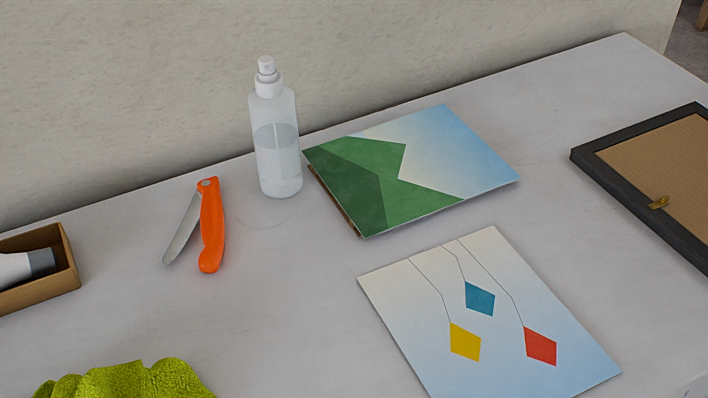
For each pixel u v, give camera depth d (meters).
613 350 0.620
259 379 0.603
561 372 0.600
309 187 0.785
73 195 0.773
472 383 0.593
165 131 0.778
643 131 0.824
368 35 0.829
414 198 0.751
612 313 0.650
